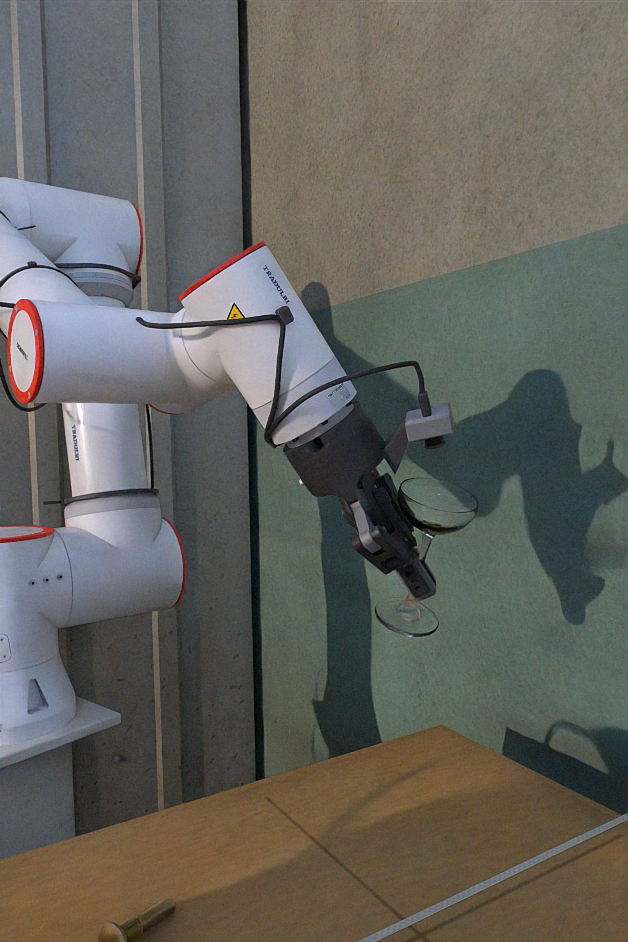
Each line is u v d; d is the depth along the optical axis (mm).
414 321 951
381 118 989
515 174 792
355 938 457
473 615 884
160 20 1222
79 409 867
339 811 607
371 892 501
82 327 548
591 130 708
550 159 751
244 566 1355
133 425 892
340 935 460
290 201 1210
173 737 1291
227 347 542
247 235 1351
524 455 801
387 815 600
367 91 1013
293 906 488
